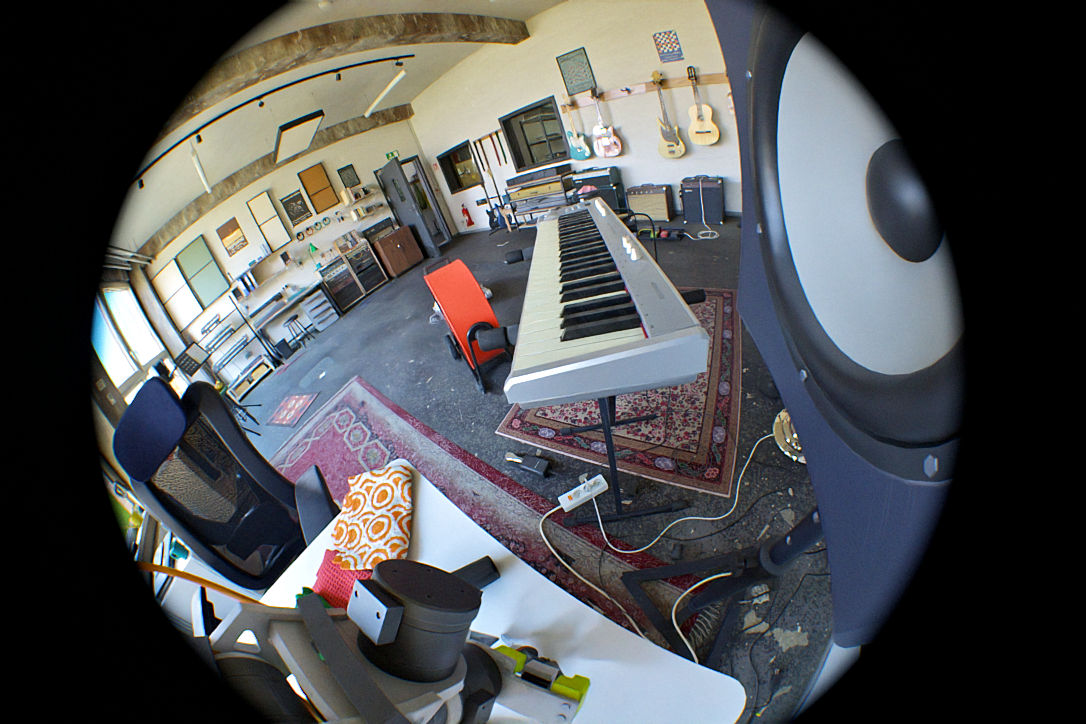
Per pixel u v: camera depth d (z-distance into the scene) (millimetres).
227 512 511
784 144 74
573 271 458
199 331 3119
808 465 89
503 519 1171
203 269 2917
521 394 322
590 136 3407
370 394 2290
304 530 453
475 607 113
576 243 577
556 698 121
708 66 1872
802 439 96
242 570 512
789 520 760
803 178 77
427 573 134
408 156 5182
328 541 383
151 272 2128
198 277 2876
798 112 58
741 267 155
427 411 1892
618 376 294
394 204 5190
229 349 3435
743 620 594
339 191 4425
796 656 401
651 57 2154
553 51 2668
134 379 1407
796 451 901
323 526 452
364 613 90
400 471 433
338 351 3380
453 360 2275
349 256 4583
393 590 100
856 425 58
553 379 304
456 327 1498
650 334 283
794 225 90
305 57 1204
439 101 4203
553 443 1400
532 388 314
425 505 398
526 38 2629
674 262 2430
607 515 1027
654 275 364
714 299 1848
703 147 2646
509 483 1301
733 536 820
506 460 1412
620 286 389
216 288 3186
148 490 324
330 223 4503
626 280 380
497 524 1160
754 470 962
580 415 1479
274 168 3286
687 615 667
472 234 6132
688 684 151
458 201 5884
